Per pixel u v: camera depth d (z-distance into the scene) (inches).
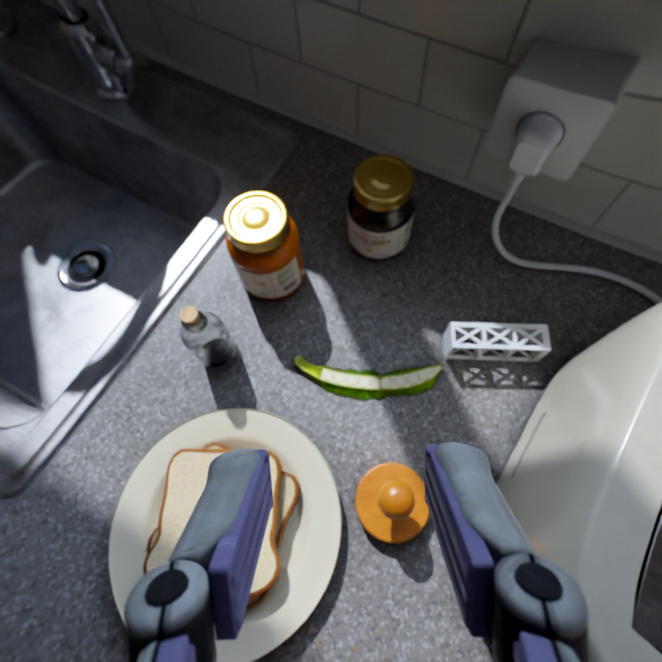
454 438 17.11
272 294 18.95
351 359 18.50
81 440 17.69
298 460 16.46
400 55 18.21
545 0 14.51
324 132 23.33
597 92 14.17
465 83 17.77
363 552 15.76
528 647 2.46
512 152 15.78
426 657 14.58
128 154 26.18
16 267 28.86
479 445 16.98
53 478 17.19
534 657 2.42
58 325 27.16
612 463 9.57
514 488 13.61
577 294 19.20
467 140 19.92
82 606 15.58
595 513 9.20
